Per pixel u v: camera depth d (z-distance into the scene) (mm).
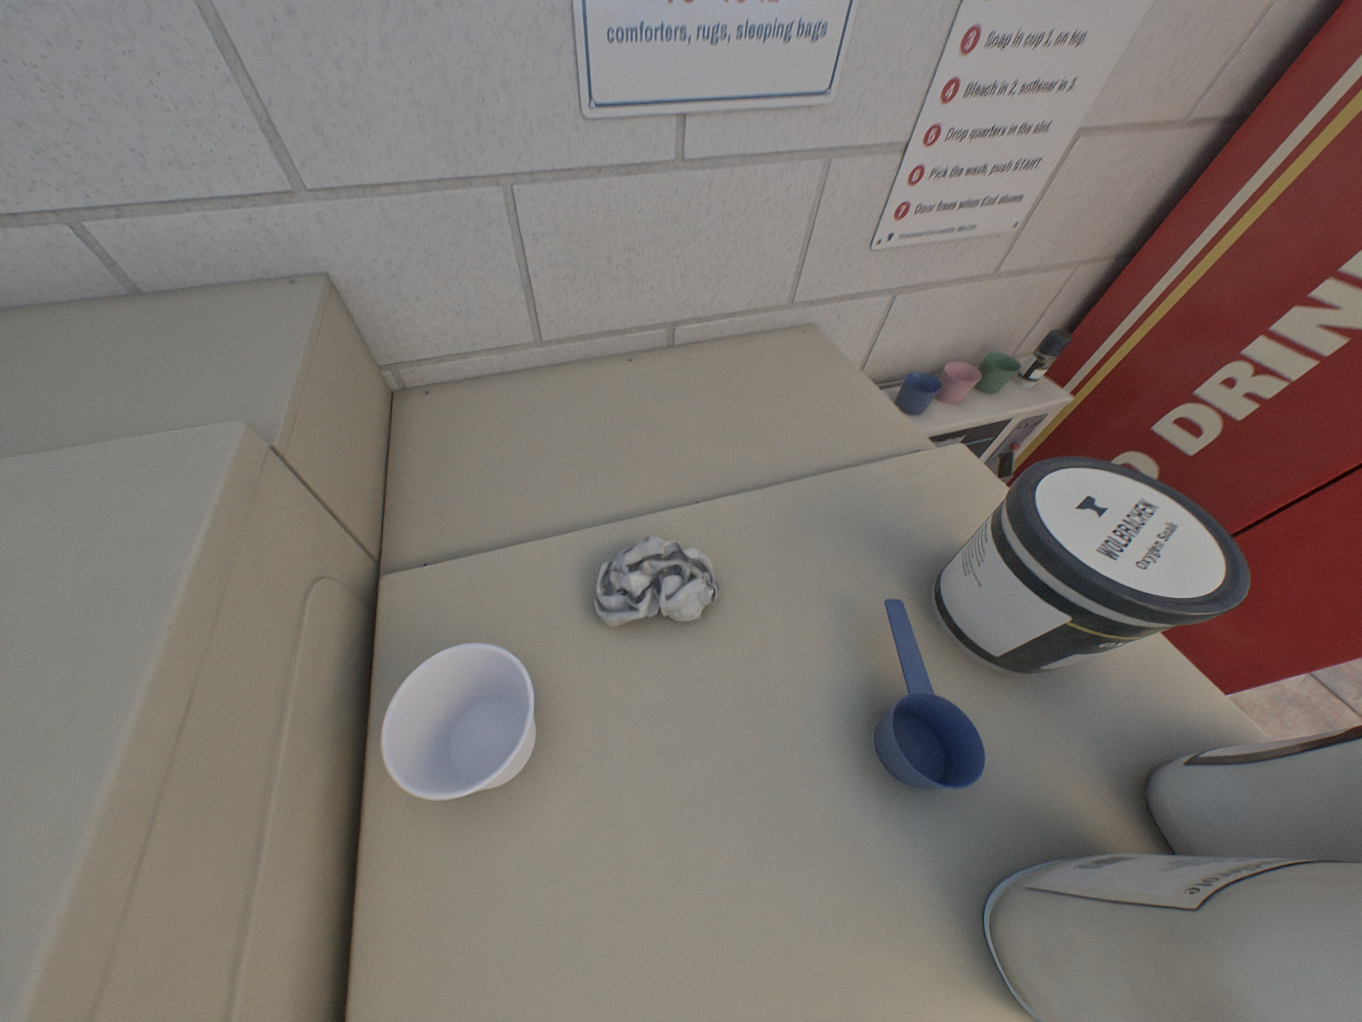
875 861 296
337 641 357
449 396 635
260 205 458
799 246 656
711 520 468
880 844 302
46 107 371
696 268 637
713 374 674
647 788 320
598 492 529
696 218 585
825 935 274
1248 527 784
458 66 421
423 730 304
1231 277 721
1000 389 863
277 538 319
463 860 294
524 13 408
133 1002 171
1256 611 778
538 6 407
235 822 233
